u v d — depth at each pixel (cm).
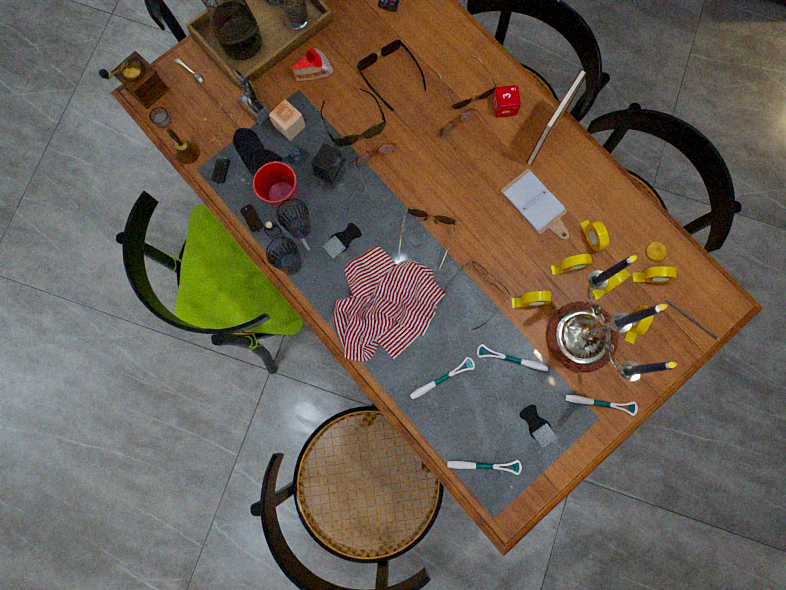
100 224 228.2
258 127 154.9
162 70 158.0
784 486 211.3
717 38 244.6
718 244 148.8
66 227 227.9
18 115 236.6
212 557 205.8
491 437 140.3
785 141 236.2
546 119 155.9
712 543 207.5
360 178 152.4
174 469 211.3
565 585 204.7
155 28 244.2
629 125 161.5
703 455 213.1
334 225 150.0
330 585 140.1
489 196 151.8
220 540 206.9
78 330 220.5
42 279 224.1
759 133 236.8
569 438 140.4
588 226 146.5
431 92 157.1
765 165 234.2
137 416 214.7
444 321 145.5
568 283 147.6
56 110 237.1
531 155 149.1
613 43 244.0
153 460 211.8
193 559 205.7
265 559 205.8
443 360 143.7
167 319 144.4
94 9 245.7
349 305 142.3
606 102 239.0
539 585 204.6
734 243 228.1
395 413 141.4
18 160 233.0
